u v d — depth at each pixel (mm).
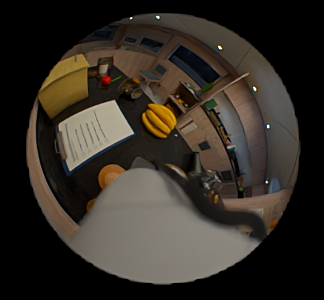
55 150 100
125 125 292
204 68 1930
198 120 1292
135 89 301
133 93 320
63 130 130
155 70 1484
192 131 1505
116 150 251
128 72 1206
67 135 142
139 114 352
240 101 810
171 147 400
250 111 760
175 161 386
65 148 131
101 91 259
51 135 87
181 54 1848
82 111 190
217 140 1273
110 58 226
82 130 185
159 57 1145
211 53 545
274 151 422
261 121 659
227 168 1428
